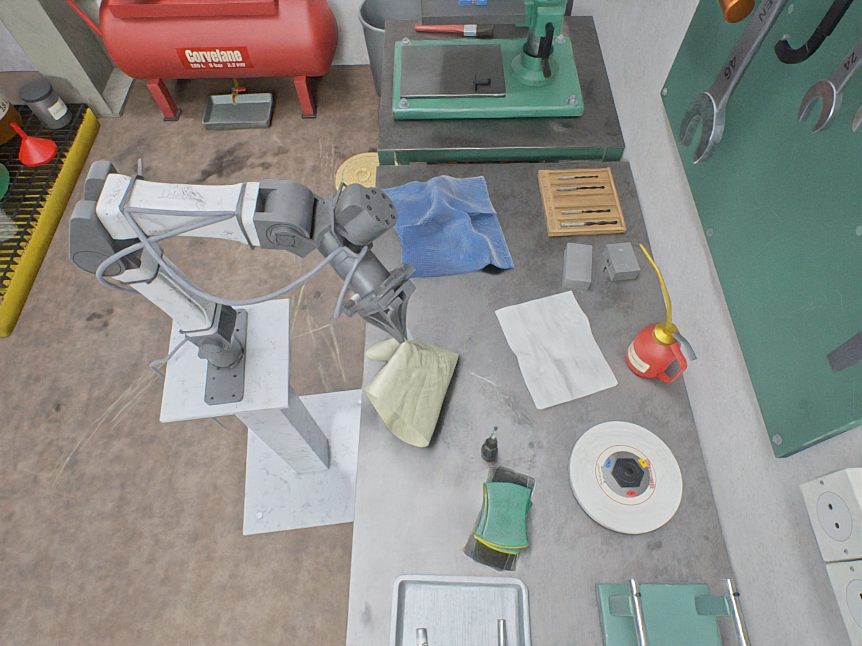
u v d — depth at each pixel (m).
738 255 0.764
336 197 0.639
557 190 1.166
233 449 1.725
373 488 0.874
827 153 0.588
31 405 1.814
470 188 1.184
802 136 0.628
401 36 1.458
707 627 0.744
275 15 2.115
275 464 1.685
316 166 2.326
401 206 1.147
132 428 1.766
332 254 0.664
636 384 0.953
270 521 1.602
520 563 0.815
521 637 0.758
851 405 0.558
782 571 0.698
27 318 1.982
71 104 2.381
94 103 2.438
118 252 0.636
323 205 0.674
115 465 1.708
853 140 0.551
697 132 0.880
